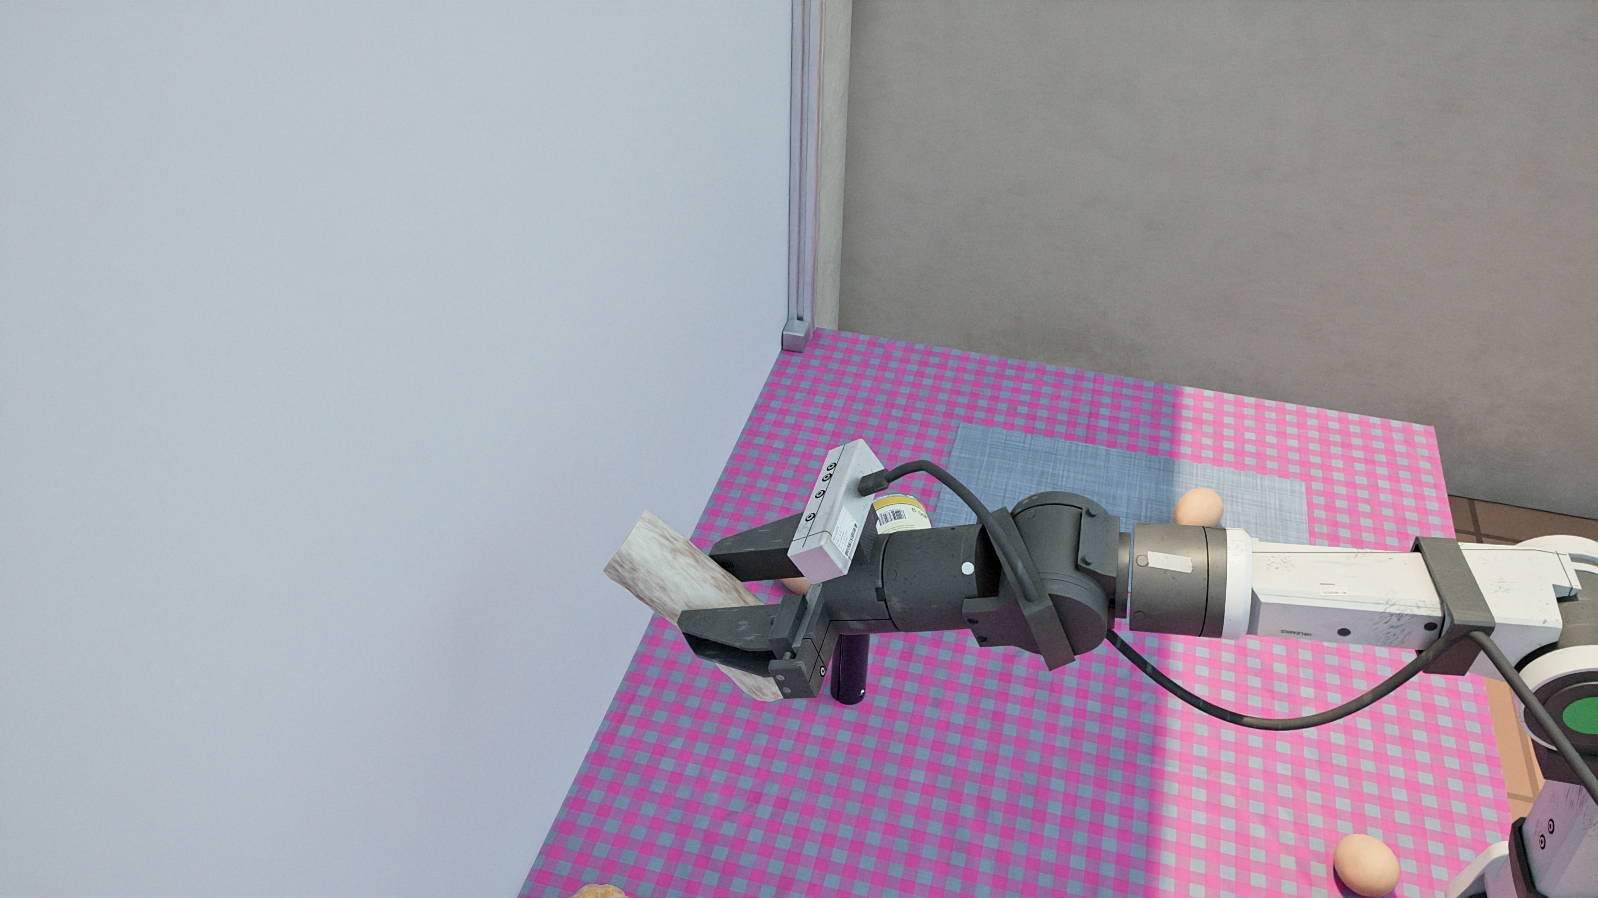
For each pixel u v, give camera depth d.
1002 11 2.087
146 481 0.484
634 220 0.955
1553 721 0.573
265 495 0.560
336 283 0.584
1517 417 2.294
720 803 1.035
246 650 0.567
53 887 0.475
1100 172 2.214
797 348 1.523
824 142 2.126
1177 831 1.020
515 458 0.817
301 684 0.616
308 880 0.657
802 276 1.502
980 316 2.460
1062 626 0.659
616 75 0.869
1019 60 2.130
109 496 0.466
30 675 0.445
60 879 0.478
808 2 1.294
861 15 2.153
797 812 1.029
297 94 0.532
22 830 0.455
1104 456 1.380
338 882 0.688
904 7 2.126
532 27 0.733
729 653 0.744
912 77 2.197
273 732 0.600
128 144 0.445
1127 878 0.987
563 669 0.978
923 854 1.001
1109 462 1.373
